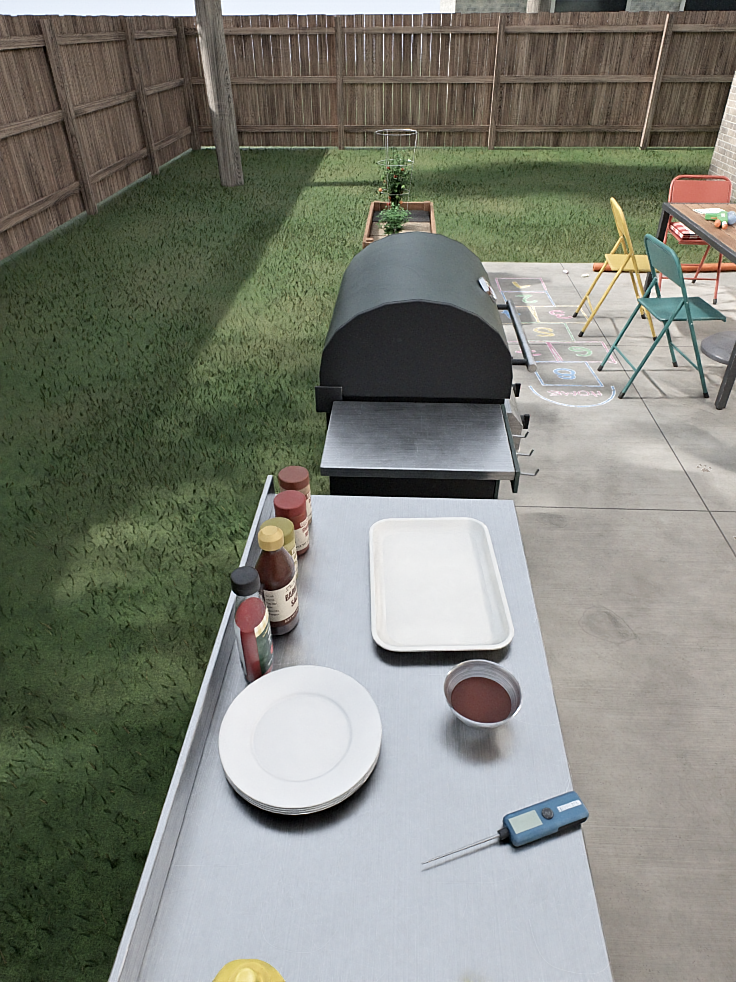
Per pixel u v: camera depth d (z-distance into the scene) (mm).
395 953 740
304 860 823
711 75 10042
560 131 10580
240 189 8349
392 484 2008
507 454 1599
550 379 3945
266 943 749
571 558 2644
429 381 1794
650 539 2737
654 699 2097
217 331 4564
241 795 872
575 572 2578
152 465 3205
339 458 1590
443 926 762
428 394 1817
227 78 7883
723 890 1639
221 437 3422
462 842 839
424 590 1201
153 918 764
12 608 2413
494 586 1197
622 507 2915
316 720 964
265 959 737
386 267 1931
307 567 1261
